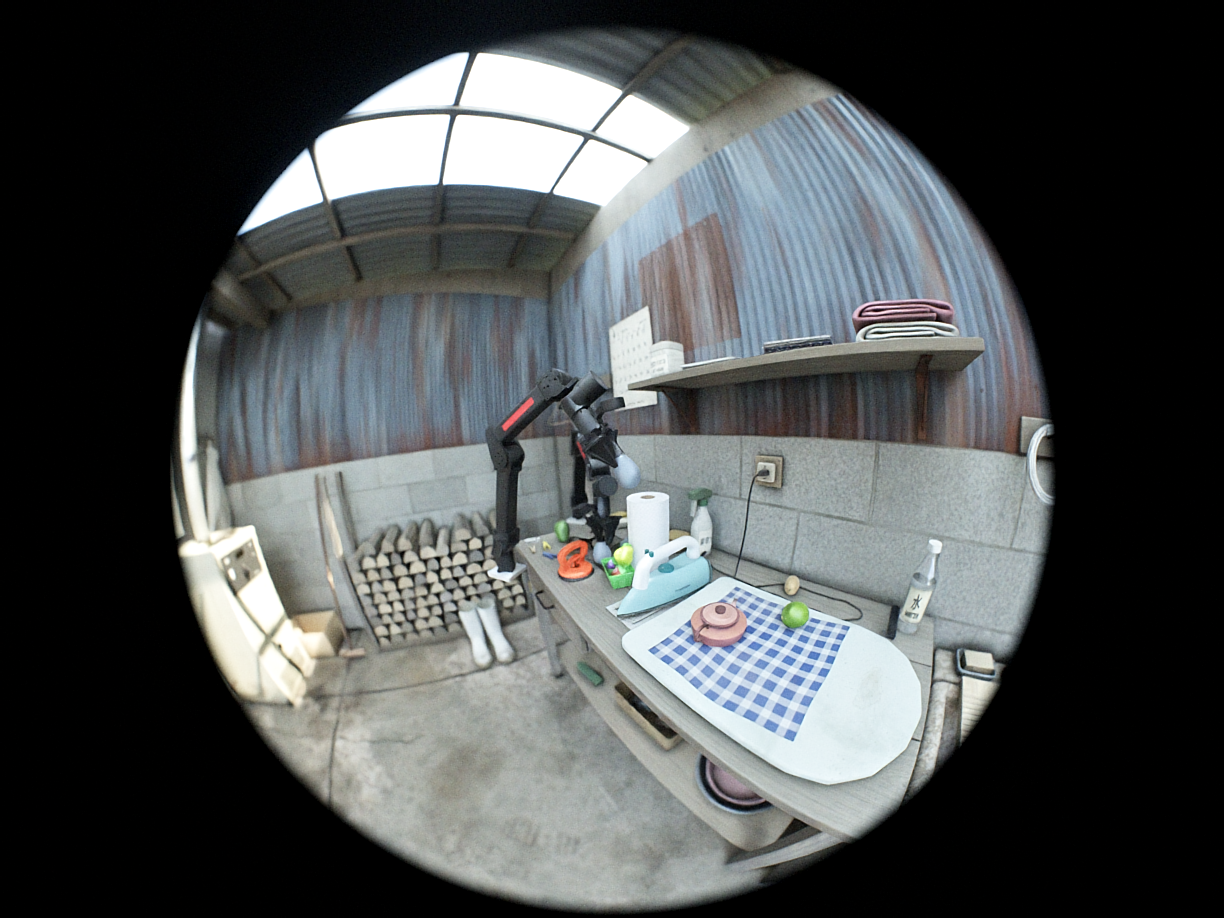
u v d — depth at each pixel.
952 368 0.232
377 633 1.064
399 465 1.404
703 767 0.503
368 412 1.253
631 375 1.156
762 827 0.241
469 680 1.053
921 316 0.209
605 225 1.147
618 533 1.117
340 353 1.074
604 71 0.262
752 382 0.709
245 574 0.440
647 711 0.799
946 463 0.289
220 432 0.506
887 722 0.142
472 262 1.468
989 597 0.159
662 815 0.420
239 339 0.503
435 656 1.176
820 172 0.305
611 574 0.725
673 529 1.070
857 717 0.180
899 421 0.383
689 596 0.636
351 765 0.321
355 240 0.688
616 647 0.485
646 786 0.550
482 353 1.638
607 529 0.835
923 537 0.339
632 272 1.043
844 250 0.372
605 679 0.989
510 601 1.570
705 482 0.905
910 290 0.278
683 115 0.484
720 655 0.395
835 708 0.214
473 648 1.230
